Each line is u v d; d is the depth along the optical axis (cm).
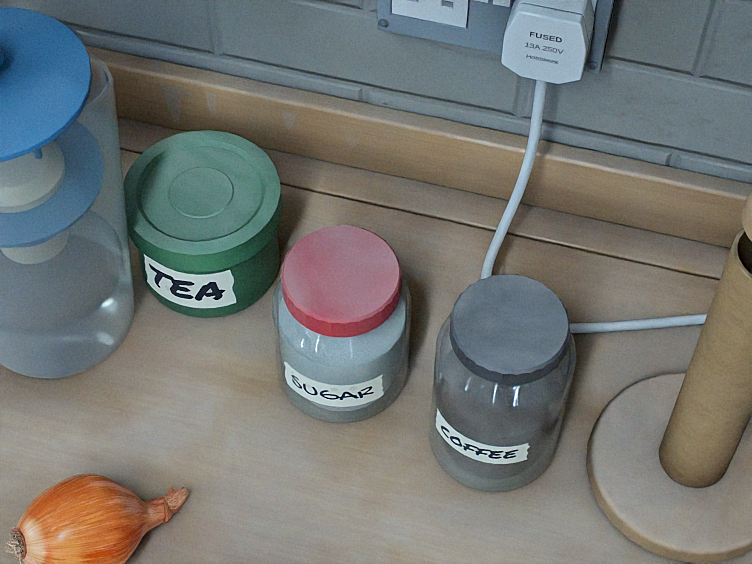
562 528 92.7
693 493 92.3
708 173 102.3
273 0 99.9
